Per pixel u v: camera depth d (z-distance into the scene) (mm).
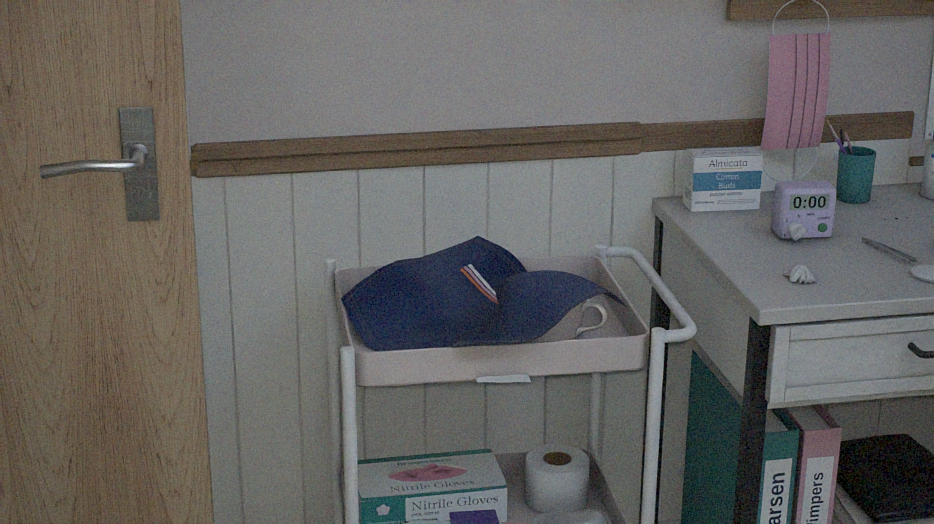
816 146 2238
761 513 2090
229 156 2088
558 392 2347
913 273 1955
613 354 1923
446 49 2117
